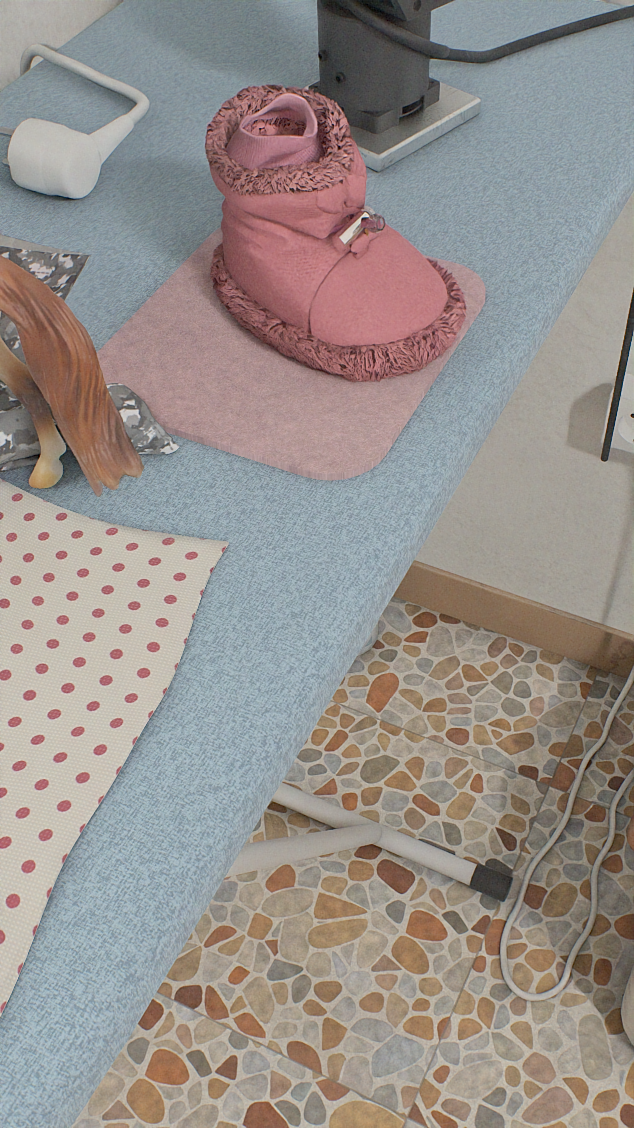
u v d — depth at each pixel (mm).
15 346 521
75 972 352
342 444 495
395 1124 1150
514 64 723
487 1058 1189
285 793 1372
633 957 1253
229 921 1295
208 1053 1201
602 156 648
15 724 410
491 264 584
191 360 536
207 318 556
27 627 438
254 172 495
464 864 1304
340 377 524
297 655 427
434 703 1478
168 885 370
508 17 766
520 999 1227
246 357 536
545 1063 1183
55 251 503
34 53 739
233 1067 1191
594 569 1399
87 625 438
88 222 622
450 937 1274
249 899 1312
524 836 1351
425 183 636
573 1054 1188
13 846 378
